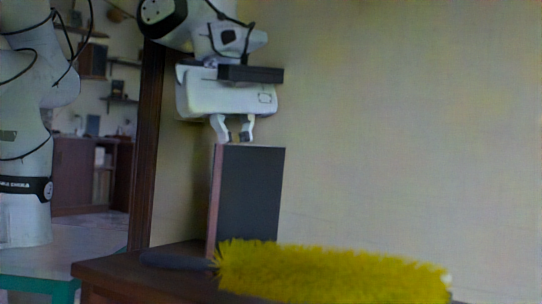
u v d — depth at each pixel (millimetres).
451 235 926
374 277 733
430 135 944
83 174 5366
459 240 920
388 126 981
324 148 1044
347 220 1020
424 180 949
